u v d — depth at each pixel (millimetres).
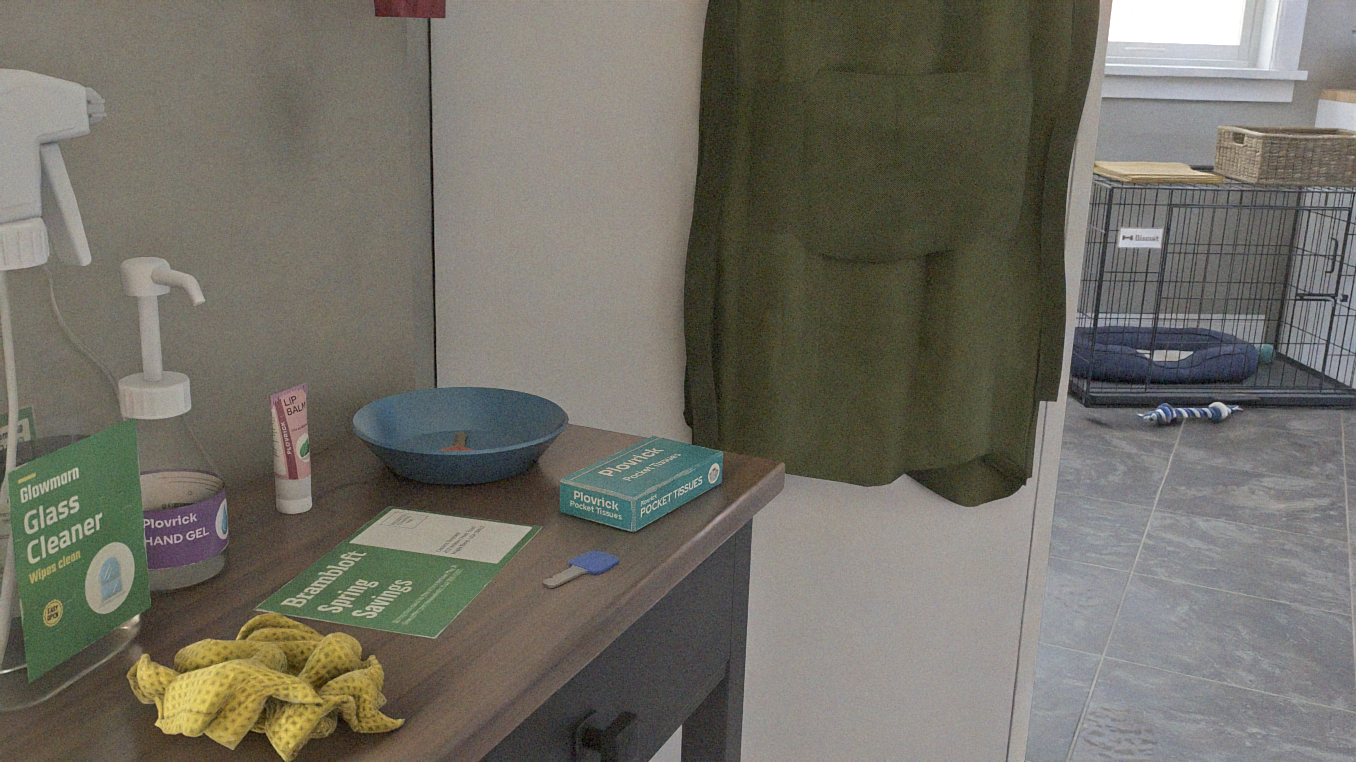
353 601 677
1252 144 3818
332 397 942
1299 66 4273
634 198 1176
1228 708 2194
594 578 716
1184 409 3725
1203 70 4200
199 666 551
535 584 706
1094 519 2998
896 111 1116
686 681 838
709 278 1174
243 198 833
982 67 1120
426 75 1111
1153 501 3123
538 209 1170
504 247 1177
